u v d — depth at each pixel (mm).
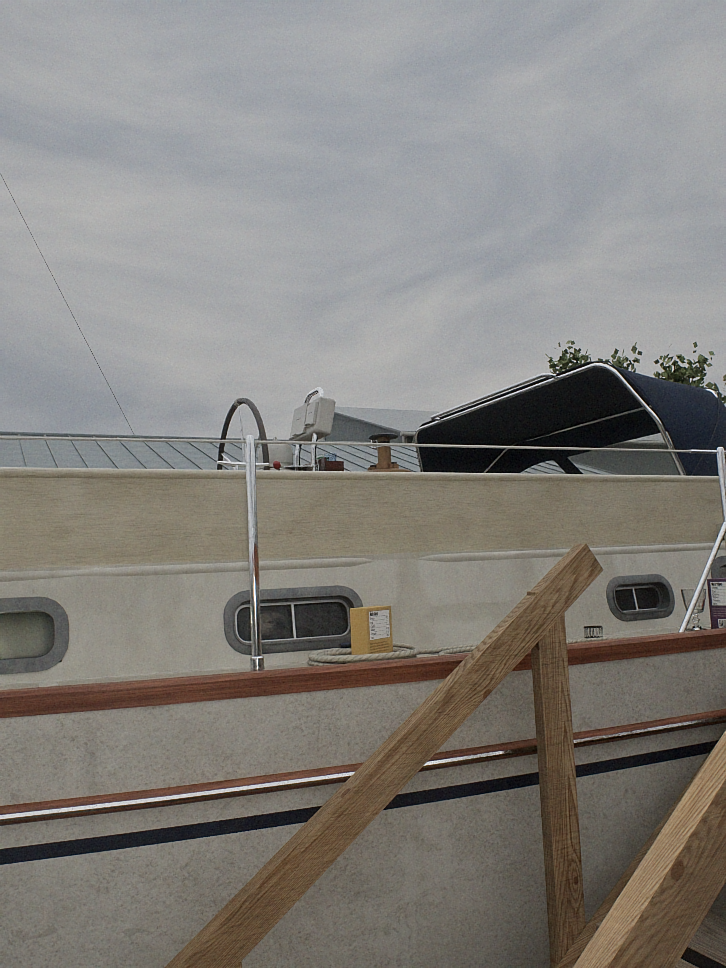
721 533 2559
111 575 2400
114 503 2472
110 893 1682
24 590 2319
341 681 1905
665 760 2240
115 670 2329
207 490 2604
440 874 1950
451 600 2749
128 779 1719
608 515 3328
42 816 1629
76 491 2428
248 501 1979
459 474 3025
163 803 1712
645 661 2251
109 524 2459
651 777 2216
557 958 1907
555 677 1990
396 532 2887
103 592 2380
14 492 2352
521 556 2922
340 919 1850
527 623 1969
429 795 1958
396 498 2903
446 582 2761
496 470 6168
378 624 2245
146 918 1701
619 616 3033
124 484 2492
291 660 2497
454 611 2742
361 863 1878
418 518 2933
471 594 2790
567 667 2010
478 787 2009
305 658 2513
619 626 3027
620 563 3118
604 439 5446
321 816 1696
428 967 1929
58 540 2389
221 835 1771
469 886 1978
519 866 2035
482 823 2004
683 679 2298
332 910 1845
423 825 1944
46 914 1638
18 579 2321
